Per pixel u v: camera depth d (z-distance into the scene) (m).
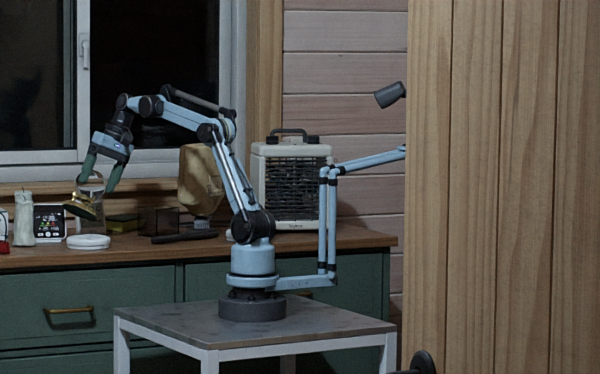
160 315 3.959
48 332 4.096
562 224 1.890
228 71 4.877
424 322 2.191
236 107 4.858
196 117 4.083
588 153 1.840
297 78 4.860
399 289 5.079
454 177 2.108
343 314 4.002
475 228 2.065
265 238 3.921
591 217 1.838
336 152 4.939
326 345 3.788
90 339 4.147
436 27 2.138
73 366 4.132
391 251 5.054
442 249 2.142
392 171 5.028
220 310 3.931
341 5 4.899
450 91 2.112
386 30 4.973
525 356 1.970
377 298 4.493
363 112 4.966
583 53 1.842
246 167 4.877
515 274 1.984
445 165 2.128
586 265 1.850
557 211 1.899
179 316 3.949
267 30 4.786
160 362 4.233
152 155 4.799
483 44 2.034
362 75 4.952
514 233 1.983
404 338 2.243
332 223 3.979
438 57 2.136
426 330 2.187
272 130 4.581
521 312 1.975
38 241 4.280
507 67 1.986
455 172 2.105
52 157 4.636
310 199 4.541
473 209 2.068
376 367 4.513
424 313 2.190
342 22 4.906
